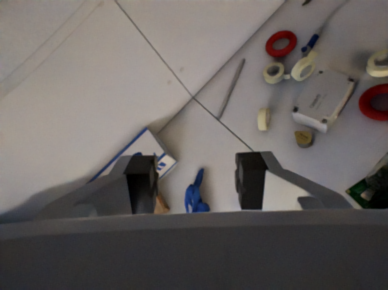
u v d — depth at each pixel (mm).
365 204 482
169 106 737
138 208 93
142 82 634
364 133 533
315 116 532
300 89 633
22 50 303
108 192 81
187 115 756
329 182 523
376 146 515
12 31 290
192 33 636
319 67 635
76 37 489
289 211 55
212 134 691
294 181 79
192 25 623
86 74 541
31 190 635
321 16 693
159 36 588
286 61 683
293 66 668
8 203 623
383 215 54
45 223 54
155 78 649
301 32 700
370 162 508
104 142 676
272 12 763
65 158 635
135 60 587
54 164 627
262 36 754
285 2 768
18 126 526
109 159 723
